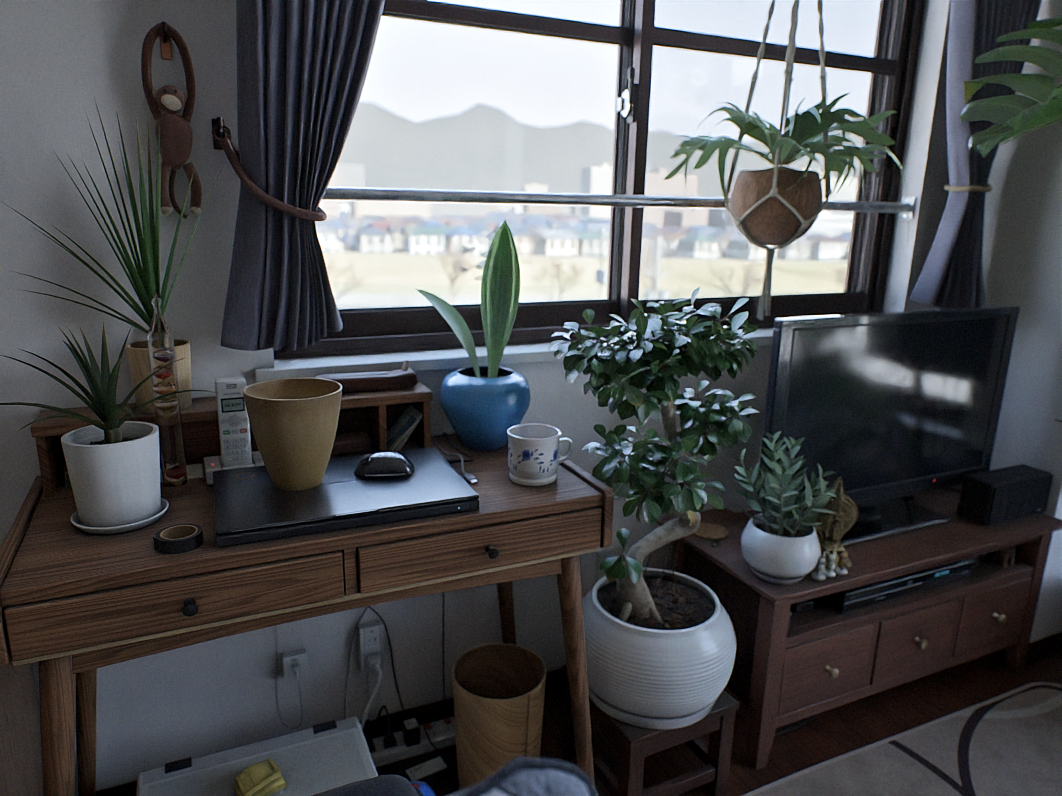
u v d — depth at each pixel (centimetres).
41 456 117.9
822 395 164.3
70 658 99.1
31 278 121.3
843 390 166.7
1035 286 192.3
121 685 142.7
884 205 199.2
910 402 177.1
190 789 129.5
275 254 125.0
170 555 101.1
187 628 102.5
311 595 107.7
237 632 108.0
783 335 155.1
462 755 149.2
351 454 143.1
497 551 116.7
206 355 135.2
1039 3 178.7
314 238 126.9
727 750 153.0
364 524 110.6
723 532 177.3
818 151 167.8
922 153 199.5
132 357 121.7
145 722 146.4
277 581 105.1
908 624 173.6
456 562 116.6
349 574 110.1
